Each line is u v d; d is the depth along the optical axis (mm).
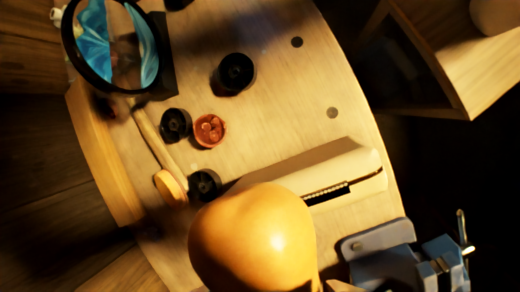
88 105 368
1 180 226
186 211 381
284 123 302
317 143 296
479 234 843
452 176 972
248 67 296
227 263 69
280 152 312
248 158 327
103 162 374
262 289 68
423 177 1025
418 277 185
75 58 170
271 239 71
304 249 77
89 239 347
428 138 982
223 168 341
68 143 383
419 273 180
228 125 325
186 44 317
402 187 1070
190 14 305
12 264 195
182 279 434
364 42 507
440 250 216
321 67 274
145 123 343
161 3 314
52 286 237
